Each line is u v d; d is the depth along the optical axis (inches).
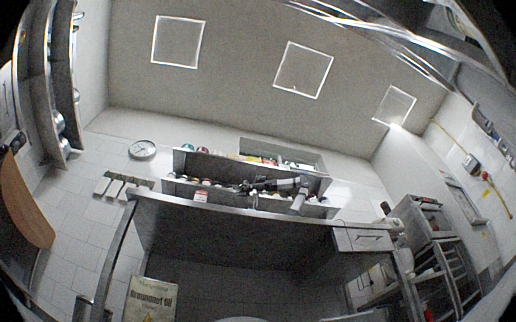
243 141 109.61
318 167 117.21
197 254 49.93
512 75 5.33
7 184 19.42
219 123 111.36
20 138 25.91
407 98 102.38
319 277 48.03
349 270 46.89
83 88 69.09
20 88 29.59
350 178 108.20
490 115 13.11
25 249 30.67
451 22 8.74
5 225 26.01
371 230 45.32
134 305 25.90
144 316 25.25
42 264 32.05
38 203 43.95
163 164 77.93
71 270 36.72
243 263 53.72
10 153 20.19
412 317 29.40
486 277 36.38
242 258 51.56
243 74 94.67
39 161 48.38
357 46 85.35
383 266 56.33
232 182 80.23
